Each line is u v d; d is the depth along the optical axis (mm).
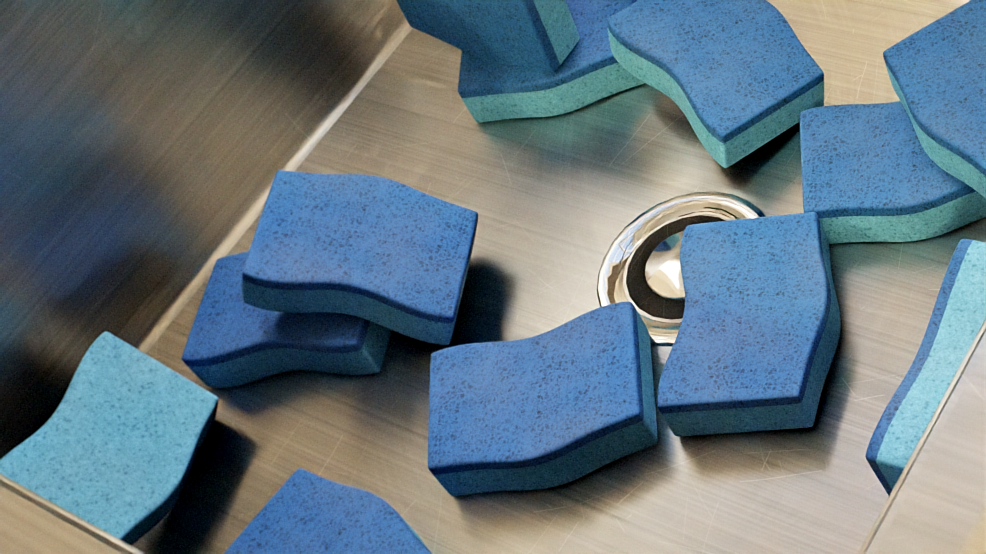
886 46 819
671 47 793
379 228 761
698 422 688
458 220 775
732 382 678
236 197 858
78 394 737
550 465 689
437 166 852
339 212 760
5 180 741
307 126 888
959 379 344
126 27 778
